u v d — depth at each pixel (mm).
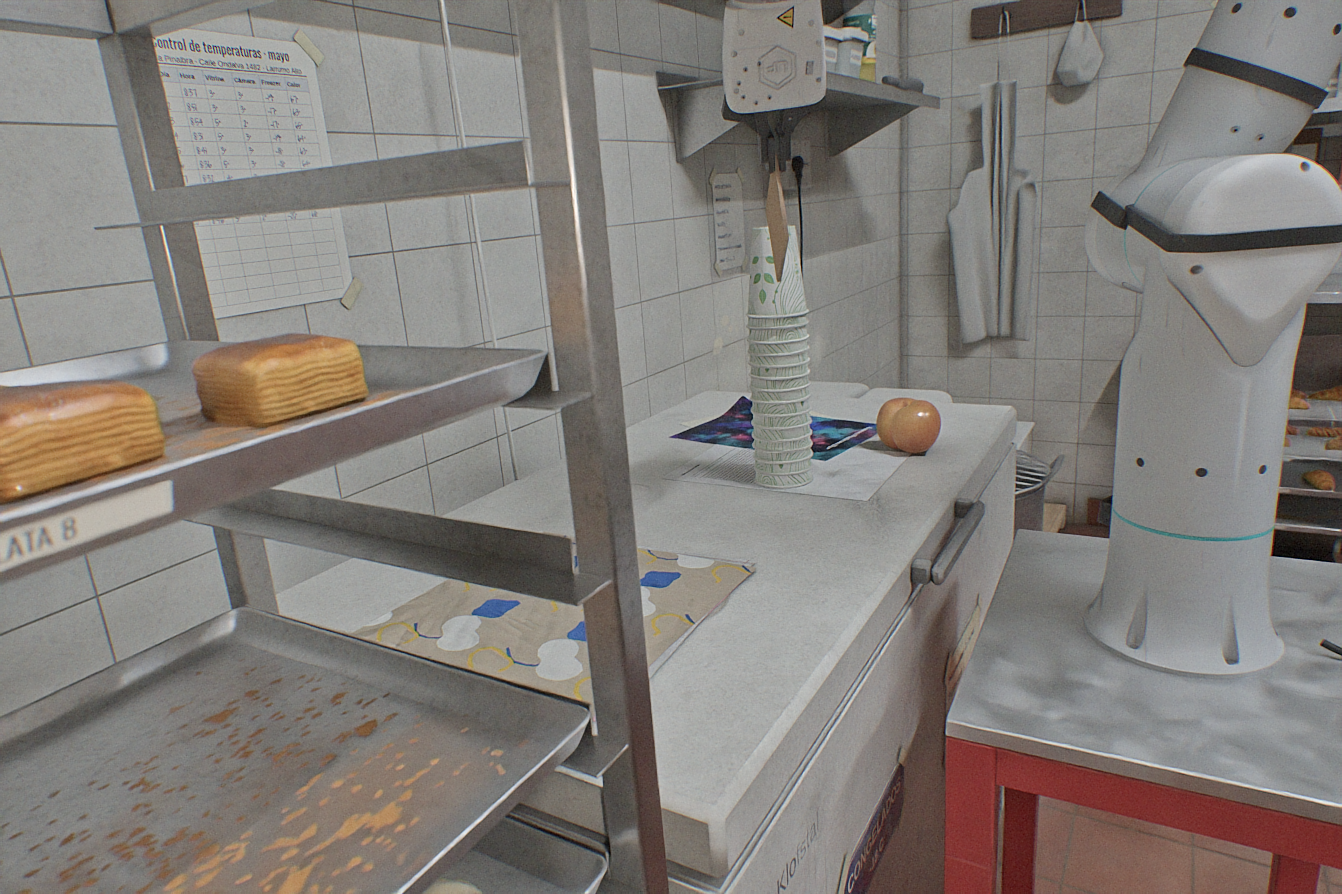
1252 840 608
